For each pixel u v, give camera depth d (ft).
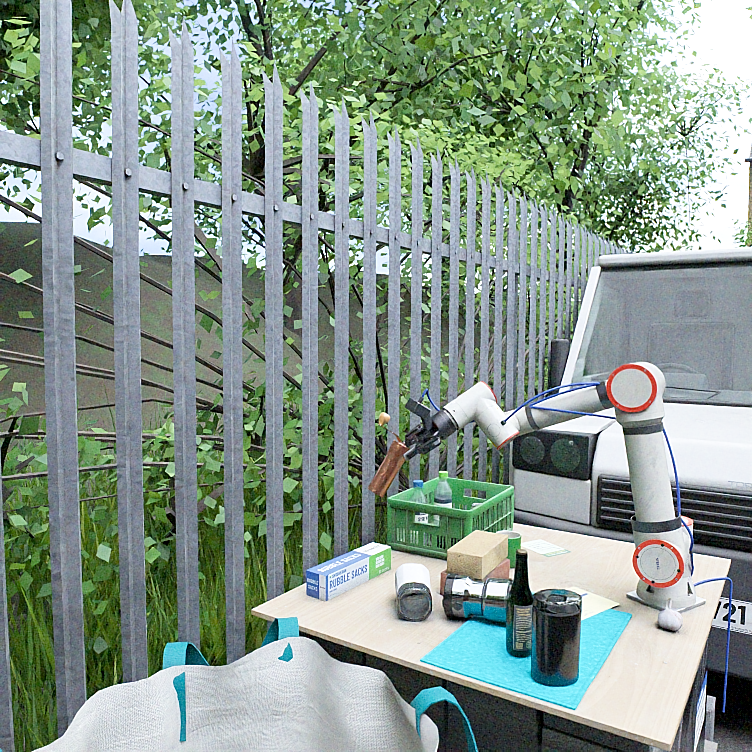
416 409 5.796
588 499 8.160
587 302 12.371
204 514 15.132
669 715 3.879
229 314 5.328
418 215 7.872
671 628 4.972
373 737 4.137
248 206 5.525
